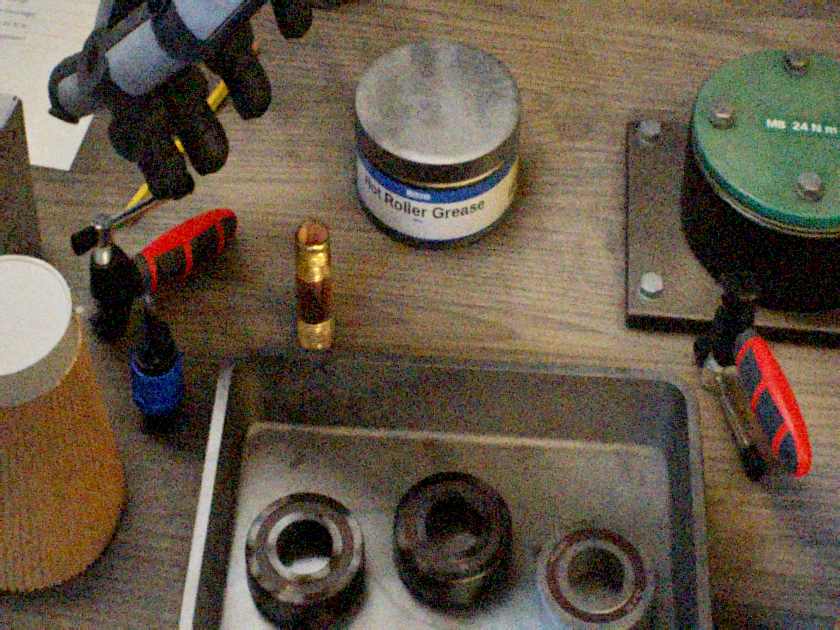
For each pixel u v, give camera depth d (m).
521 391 0.935
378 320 1.011
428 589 0.875
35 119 1.125
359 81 1.059
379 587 0.889
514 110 1.040
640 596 0.862
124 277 0.986
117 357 0.991
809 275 0.980
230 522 0.910
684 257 1.028
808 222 0.962
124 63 0.856
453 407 0.943
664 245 1.035
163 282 1.009
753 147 0.995
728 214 0.984
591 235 1.058
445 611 0.880
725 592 0.889
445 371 0.932
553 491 0.930
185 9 0.821
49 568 0.881
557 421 0.943
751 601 0.885
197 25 0.823
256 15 1.196
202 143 0.985
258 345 0.998
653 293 1.001
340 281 1.031
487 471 0.938
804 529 0.915
